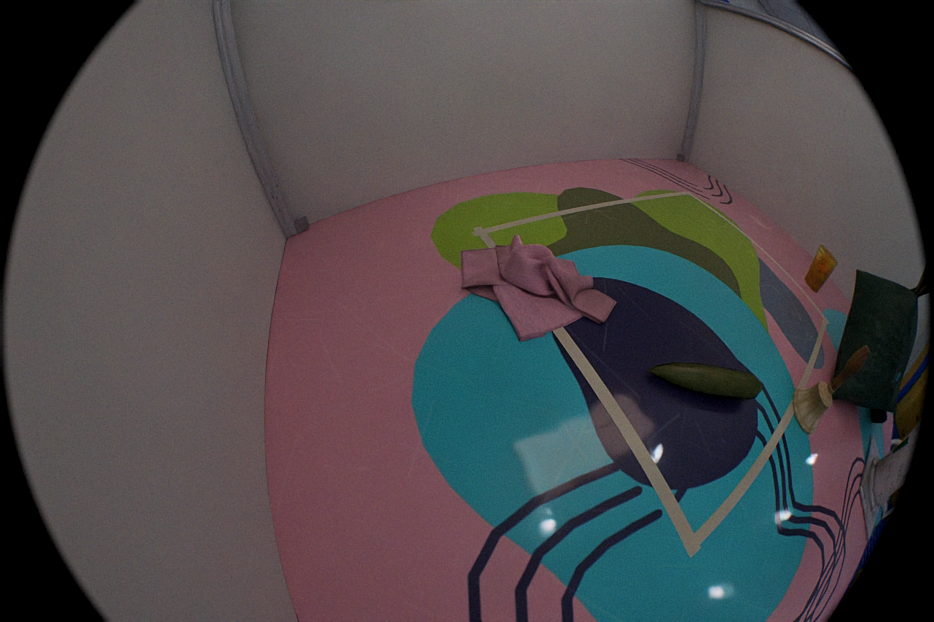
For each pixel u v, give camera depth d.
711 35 0.352
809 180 0.344
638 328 0.344
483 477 0.251
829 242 0.347
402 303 0.406
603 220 0.517
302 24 0.272
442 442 0.277
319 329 0.389
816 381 0.226
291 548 0.201
